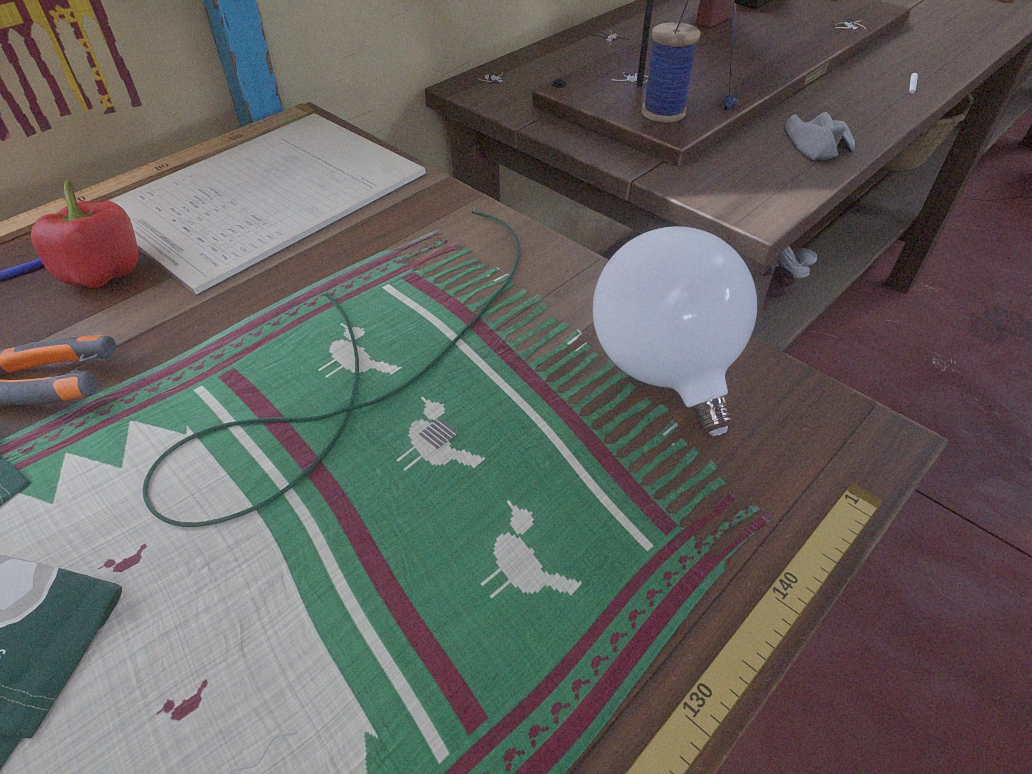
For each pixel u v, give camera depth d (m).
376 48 1.037
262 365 0.596
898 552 1.365
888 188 1.902
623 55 1.127
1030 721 1.149
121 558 0.470
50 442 0.540
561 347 0.608
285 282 0.675
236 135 0.863
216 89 0.898
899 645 1.238
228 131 0.938
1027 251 2.034
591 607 0.443
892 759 1.112
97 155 0.836
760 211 0.860
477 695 0.398
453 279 0.675
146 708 0.403
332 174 0.798
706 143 0.953
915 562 1.350
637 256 0.507
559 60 1.179
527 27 1.236
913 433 0.539
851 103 1.060
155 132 0.870
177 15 0.821
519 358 0.599
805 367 0.590
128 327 0.632
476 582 0.455
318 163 0.815
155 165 0.815
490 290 0.664
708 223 0.860
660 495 0.502
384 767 0.373
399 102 1.118
